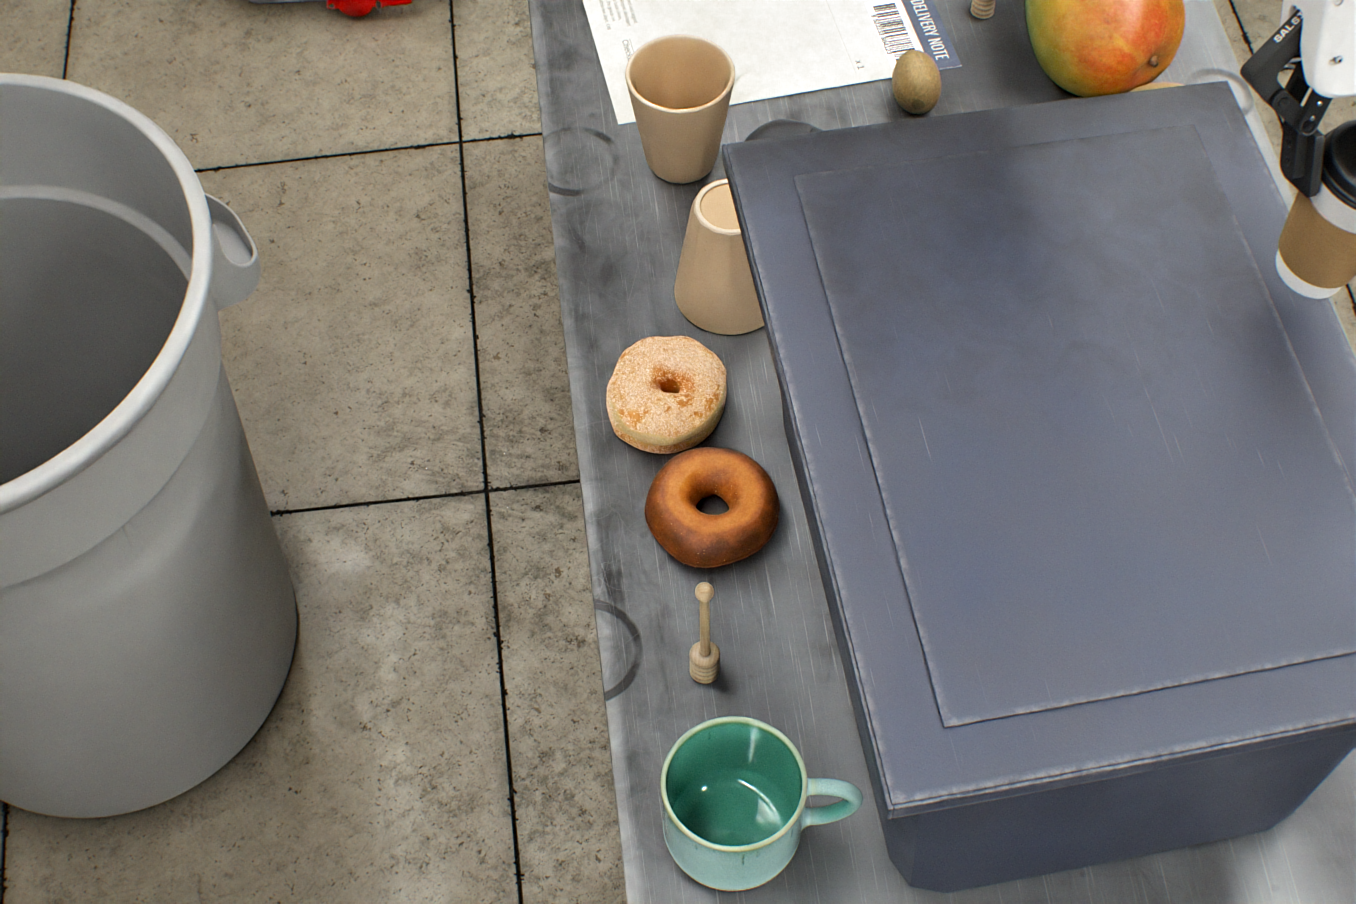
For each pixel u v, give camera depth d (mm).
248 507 2094
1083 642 1058
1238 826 1227
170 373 1733
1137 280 1199
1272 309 1185
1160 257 1209
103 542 1834
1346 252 1102
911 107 1596
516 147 2821
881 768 1024
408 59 2928
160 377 1725
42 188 2056
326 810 2246
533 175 2790
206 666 2103
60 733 2043
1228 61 1648
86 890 2191
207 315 1862
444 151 2820
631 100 1517
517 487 2494
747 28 1676
